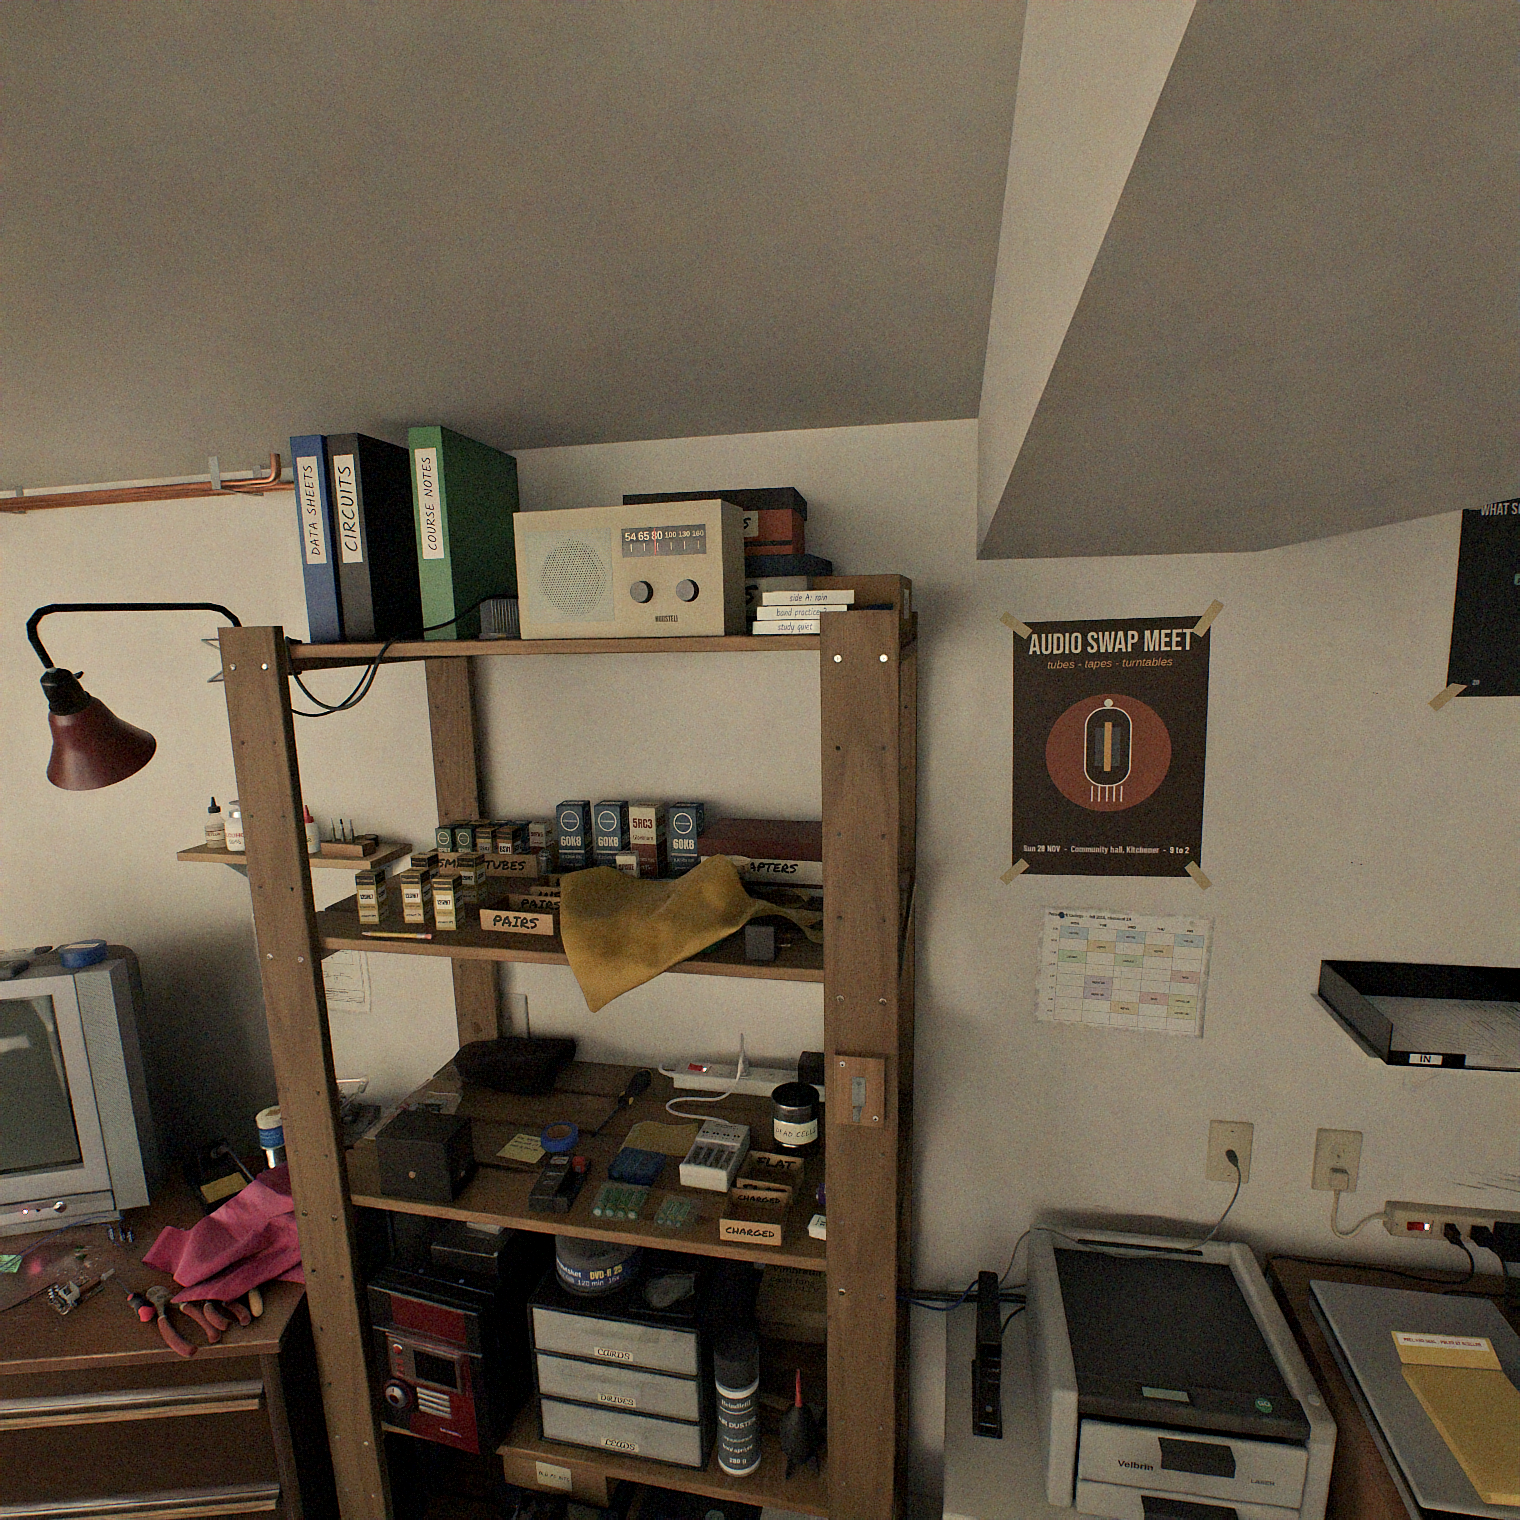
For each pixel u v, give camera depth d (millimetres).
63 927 1964
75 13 417
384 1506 1371
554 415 1293
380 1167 1286
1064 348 288
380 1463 1360
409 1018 1802
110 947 1602
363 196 615
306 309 832
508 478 1421
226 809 1809
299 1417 1344
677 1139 1419
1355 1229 1456
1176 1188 1523
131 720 1822
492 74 481
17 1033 1453
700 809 1478
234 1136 1963
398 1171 1281
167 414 1212
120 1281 1397
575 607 1104
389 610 1310
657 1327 1325
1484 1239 1375
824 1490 1241
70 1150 1507
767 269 768
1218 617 1352
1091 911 1470
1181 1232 1535
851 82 497
